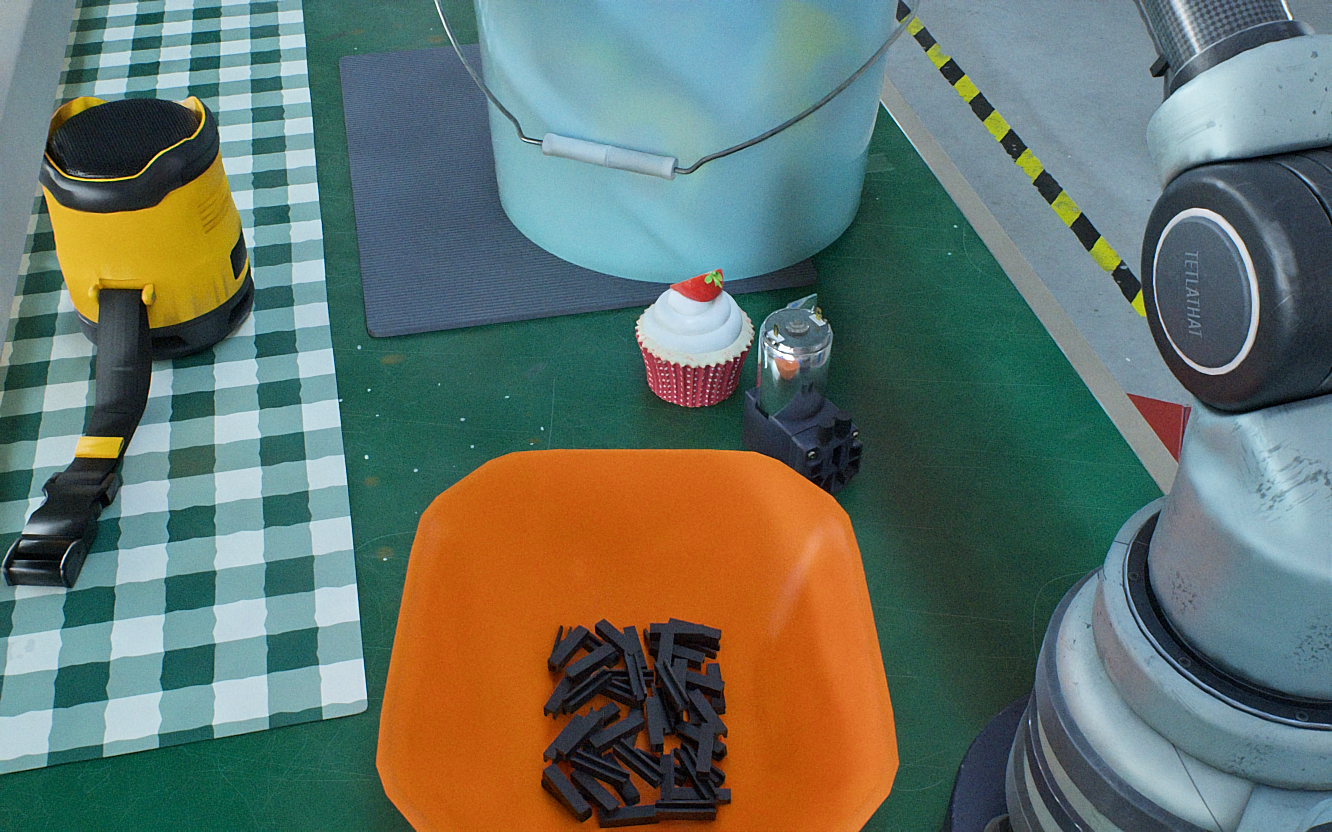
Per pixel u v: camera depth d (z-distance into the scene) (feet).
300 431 2.664
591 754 2.051
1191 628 1.438
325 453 2.618
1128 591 1.524
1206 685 1.425
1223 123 1.342
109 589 2.353
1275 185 1.290
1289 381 1.299
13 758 2.090
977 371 2.820
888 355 2.858
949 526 2.486
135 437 2.648
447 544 2.203
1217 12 1.389
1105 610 1.536
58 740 2.117
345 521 2.482
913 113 3.620
